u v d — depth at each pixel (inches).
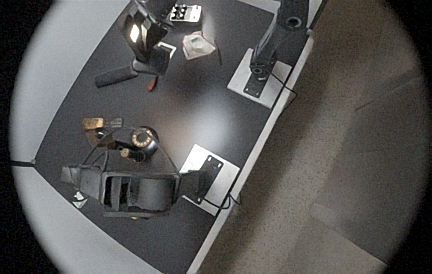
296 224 53.84
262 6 33.28
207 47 33.11
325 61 61.62
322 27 63.93
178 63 33.29
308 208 54.32
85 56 34.54
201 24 34.32
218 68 32.45
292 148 57.73
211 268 53.65
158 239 28.42
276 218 54.66
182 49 33.72
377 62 57.20
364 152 43.52
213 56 32.93
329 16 64.52
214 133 30.55
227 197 28.68
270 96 30.15
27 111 27.90
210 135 30.55
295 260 48.21
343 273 29.60
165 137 31.15
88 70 34.92
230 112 30.93
